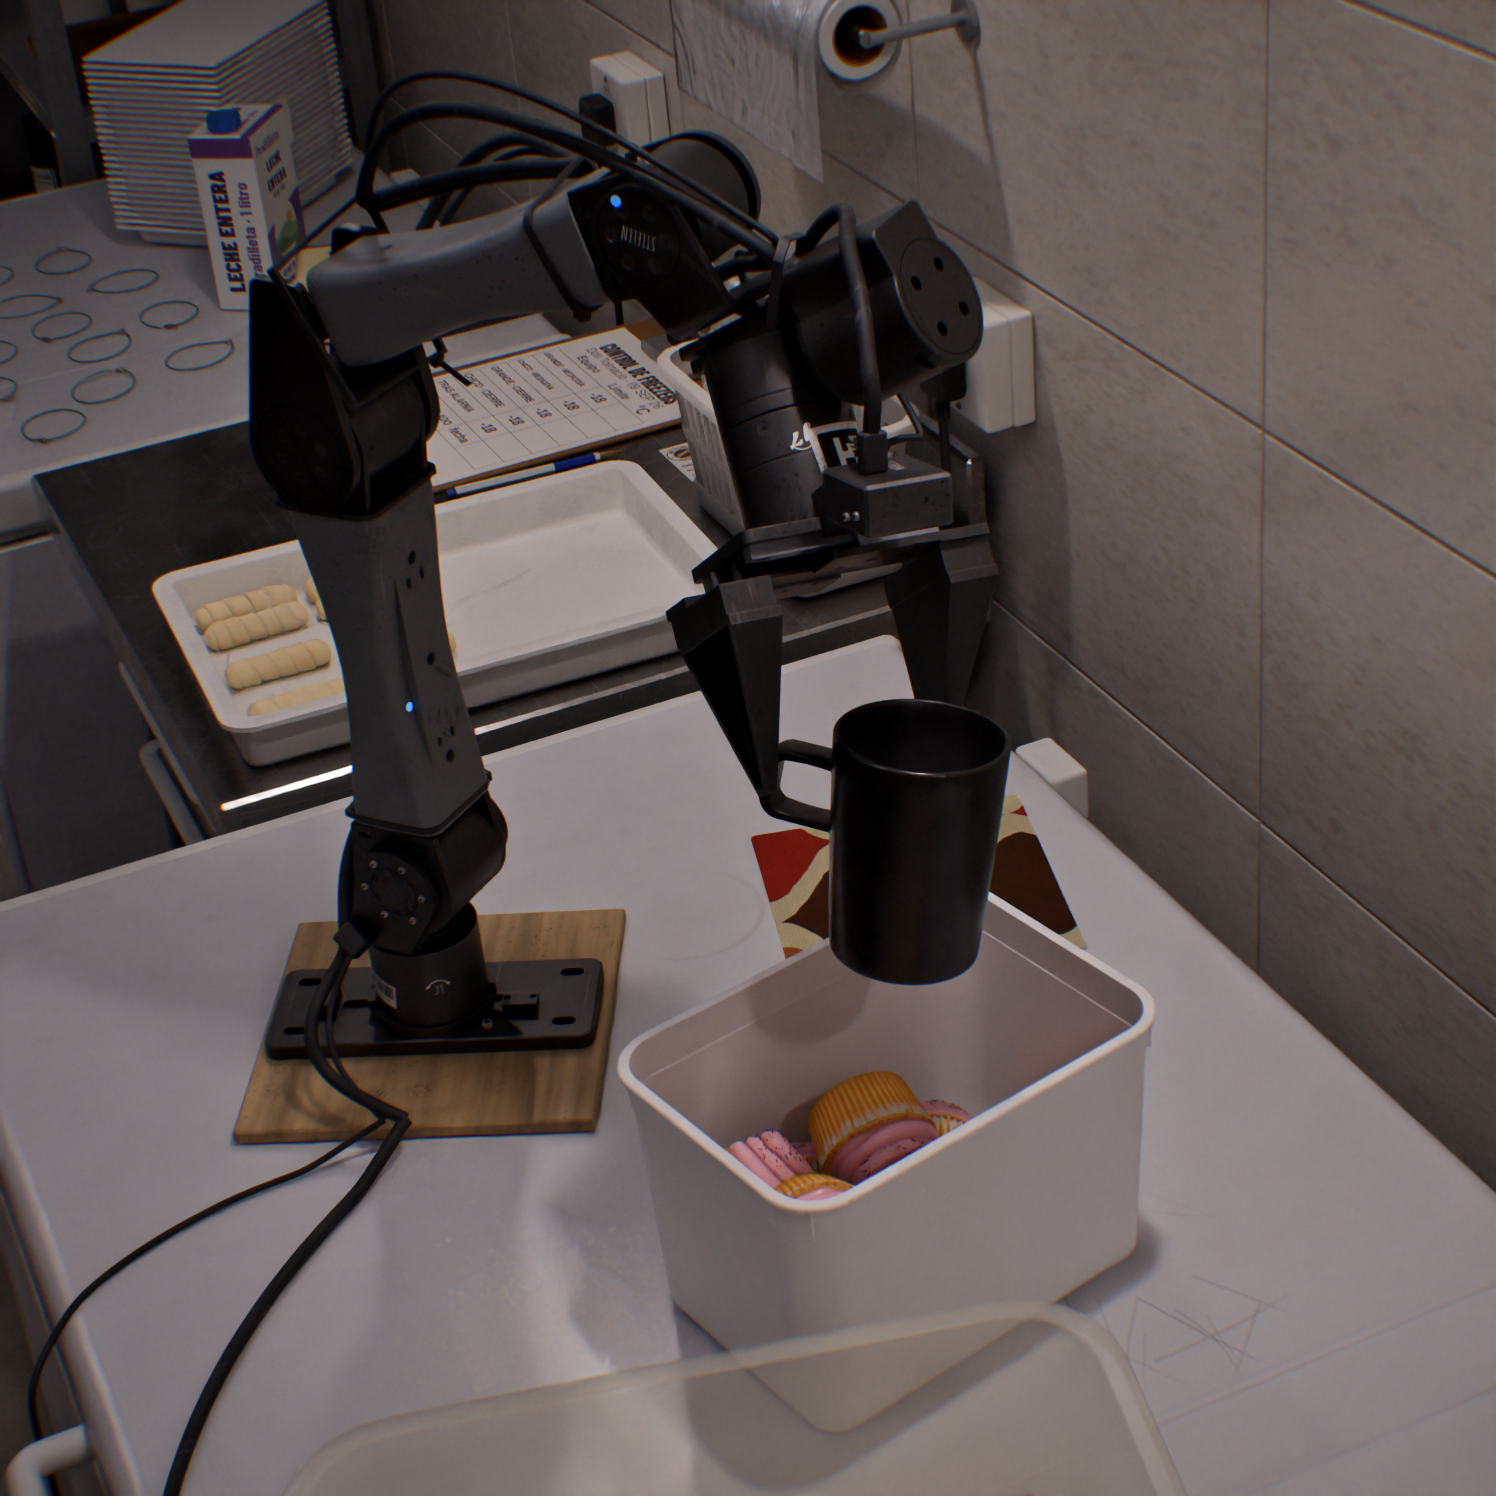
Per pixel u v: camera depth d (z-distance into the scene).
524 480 2.317
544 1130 1.542
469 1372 1.390
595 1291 1.432
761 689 1.240
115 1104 1.601
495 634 2.086
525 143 1.382
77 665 2.581
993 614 2.146
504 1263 1.457
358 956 1.565
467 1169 1.524
